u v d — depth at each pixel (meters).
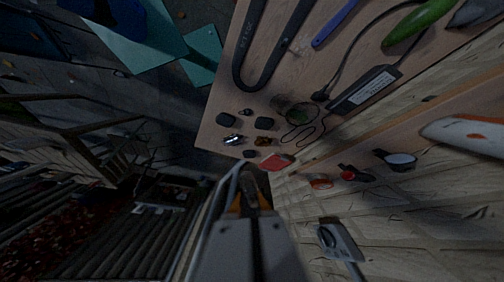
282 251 0.087
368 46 0.254
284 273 0.074
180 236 2.023
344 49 0.260
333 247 0.241
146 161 2.011
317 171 0.322
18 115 1.452
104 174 1.238
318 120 0.408
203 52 0.860
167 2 0.695
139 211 1.923
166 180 2.793
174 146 1.798
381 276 0.201
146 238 1.861
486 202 0.159
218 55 0.869
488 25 0.220
